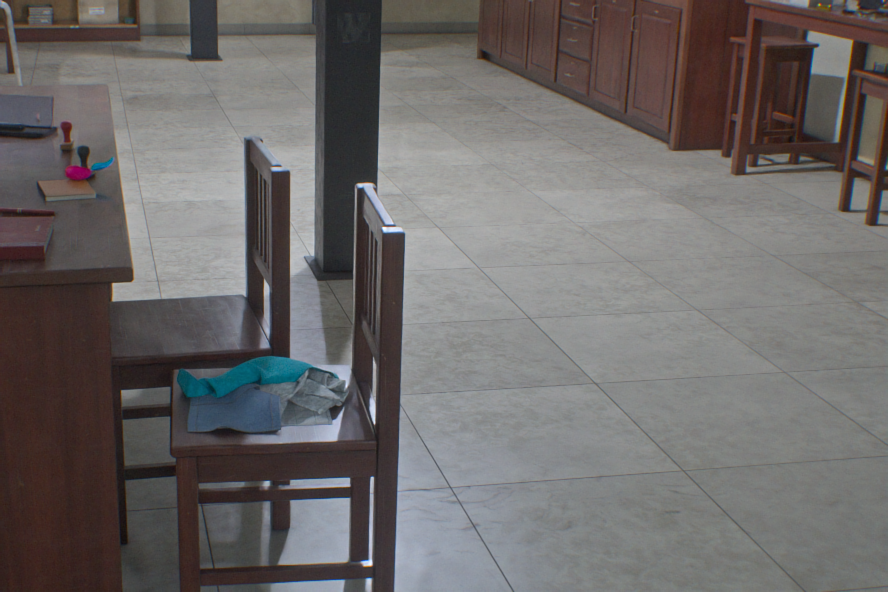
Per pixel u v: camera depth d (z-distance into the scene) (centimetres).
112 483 242.0
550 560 283.2
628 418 358.2
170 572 276.3
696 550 288.3
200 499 272.6
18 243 231.8
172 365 276.9
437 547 288.1
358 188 254.1
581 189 619.9
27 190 280.7
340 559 282.4
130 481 317.2
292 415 244.1
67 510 242.1
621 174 652.4
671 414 361.2
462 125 774.4
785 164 680.5
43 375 232.7
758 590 272.4
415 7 1209.3
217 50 1026.1
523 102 856.0
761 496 314.0
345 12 451.3
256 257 300.1
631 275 487.0
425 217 565.3
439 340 416.2
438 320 434.8
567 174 650.7
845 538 294.5
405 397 370.4
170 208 574.5
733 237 540.5
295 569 242.8
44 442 236.9
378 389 232.1
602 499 311.3
